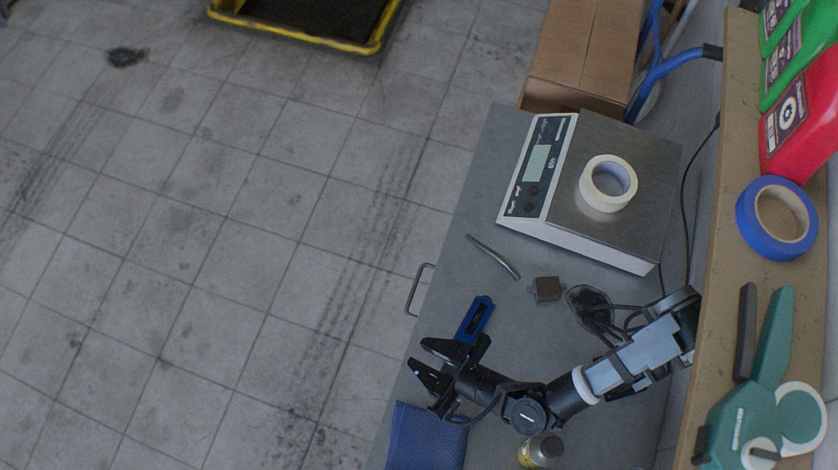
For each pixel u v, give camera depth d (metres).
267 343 2.010
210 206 2.229
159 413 1.890
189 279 2.100
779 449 0.556
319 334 2.029
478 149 1.358
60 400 1.887
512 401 0.855
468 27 2.644
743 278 0.686
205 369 1.962
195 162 2.311
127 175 2.280
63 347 1.971
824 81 0.612
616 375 0.784
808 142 0.654
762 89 0.798
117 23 2.639
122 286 2.080
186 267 2.120
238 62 2.532
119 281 2.088
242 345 2.004
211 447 1.850
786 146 0.687
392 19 2.607
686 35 1.857
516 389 0.859
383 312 2.069
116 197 2.237
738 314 0.654
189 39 2.591
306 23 2.811
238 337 2.015
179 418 1.886
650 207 1.194
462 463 1.056
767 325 0.638
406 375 1.136
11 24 2.652
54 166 2.293
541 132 1.331
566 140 1.282
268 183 2.276
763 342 0.628
